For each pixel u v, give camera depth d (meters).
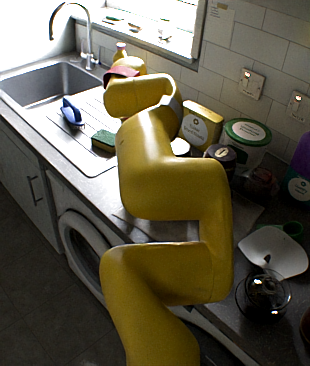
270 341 0.605
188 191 0.388
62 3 1.226
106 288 0.351
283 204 0.910
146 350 0.311
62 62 1.591
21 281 1.642
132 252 0.383
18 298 1.566
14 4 1.337
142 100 0.581
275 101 0.993
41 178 1.263
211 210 0.402
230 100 1.126
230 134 0.929
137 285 0.337
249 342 0.604
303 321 0.592
